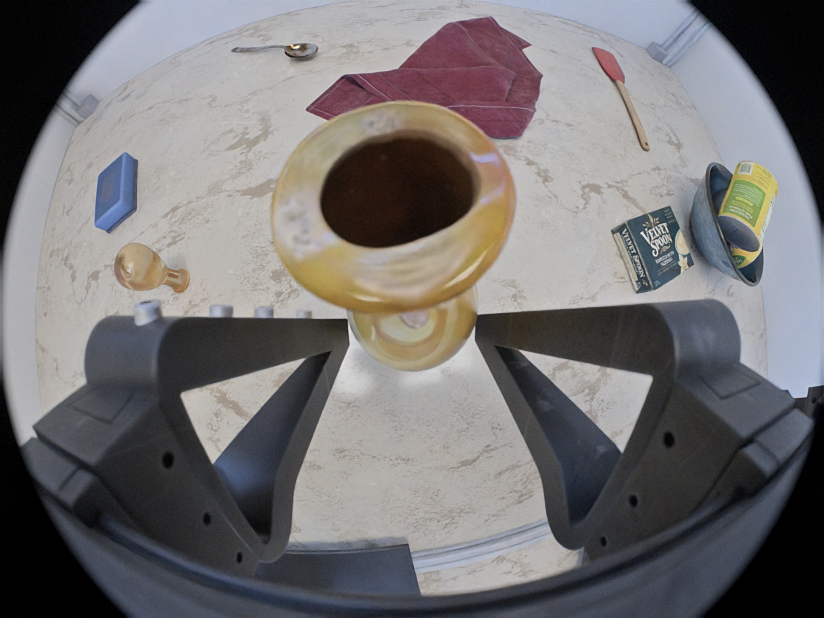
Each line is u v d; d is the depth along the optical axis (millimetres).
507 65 322
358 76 285
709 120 357
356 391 273
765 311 336
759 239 184
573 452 52
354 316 75
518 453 279
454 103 276
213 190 279
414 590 231
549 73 332
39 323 233
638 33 342
